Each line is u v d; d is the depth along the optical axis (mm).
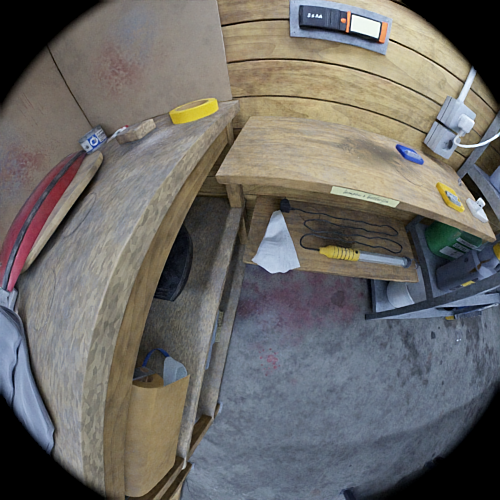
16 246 74
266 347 764
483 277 165
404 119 220
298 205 600
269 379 676
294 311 843
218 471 377
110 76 203
